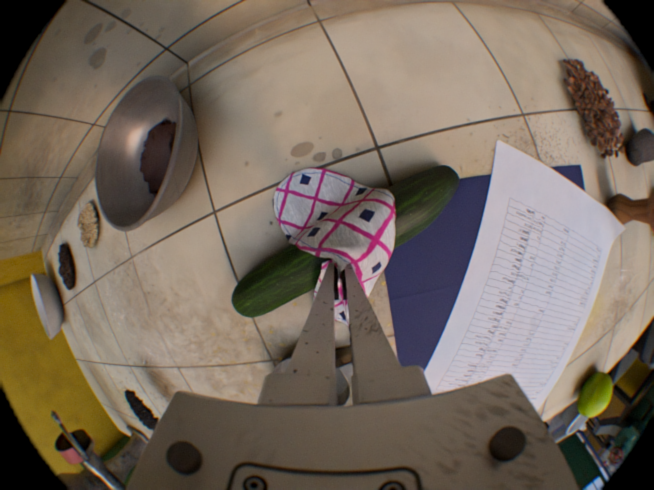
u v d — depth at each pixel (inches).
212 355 8.74
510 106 5.96
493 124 6.19
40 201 7.16
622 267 5.62
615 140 4.53
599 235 5.79
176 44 5.73
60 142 5.45
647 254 4.92
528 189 6.24
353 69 6.57
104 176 6.27
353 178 7.09
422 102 6.46
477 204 6.62
